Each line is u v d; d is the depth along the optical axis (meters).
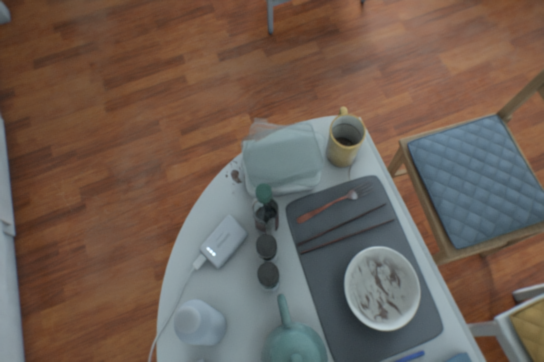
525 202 1.118
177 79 1.887
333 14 2.033
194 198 1.651
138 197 1.656
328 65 1.908
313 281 0.772
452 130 1.221
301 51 1.943
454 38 1.962
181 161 1.718
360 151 0.883
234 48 1.955
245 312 0.754
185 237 0.812
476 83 1.857
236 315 0.752
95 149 1.746
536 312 1.011
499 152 1.177
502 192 1.126
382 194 0.840
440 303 0.756
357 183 0.851
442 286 0.789
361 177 0.856
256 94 1.848
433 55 1.923
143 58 1.938
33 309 1.486
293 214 0.825
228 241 0.786
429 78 1.872
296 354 0.592
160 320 0.749
